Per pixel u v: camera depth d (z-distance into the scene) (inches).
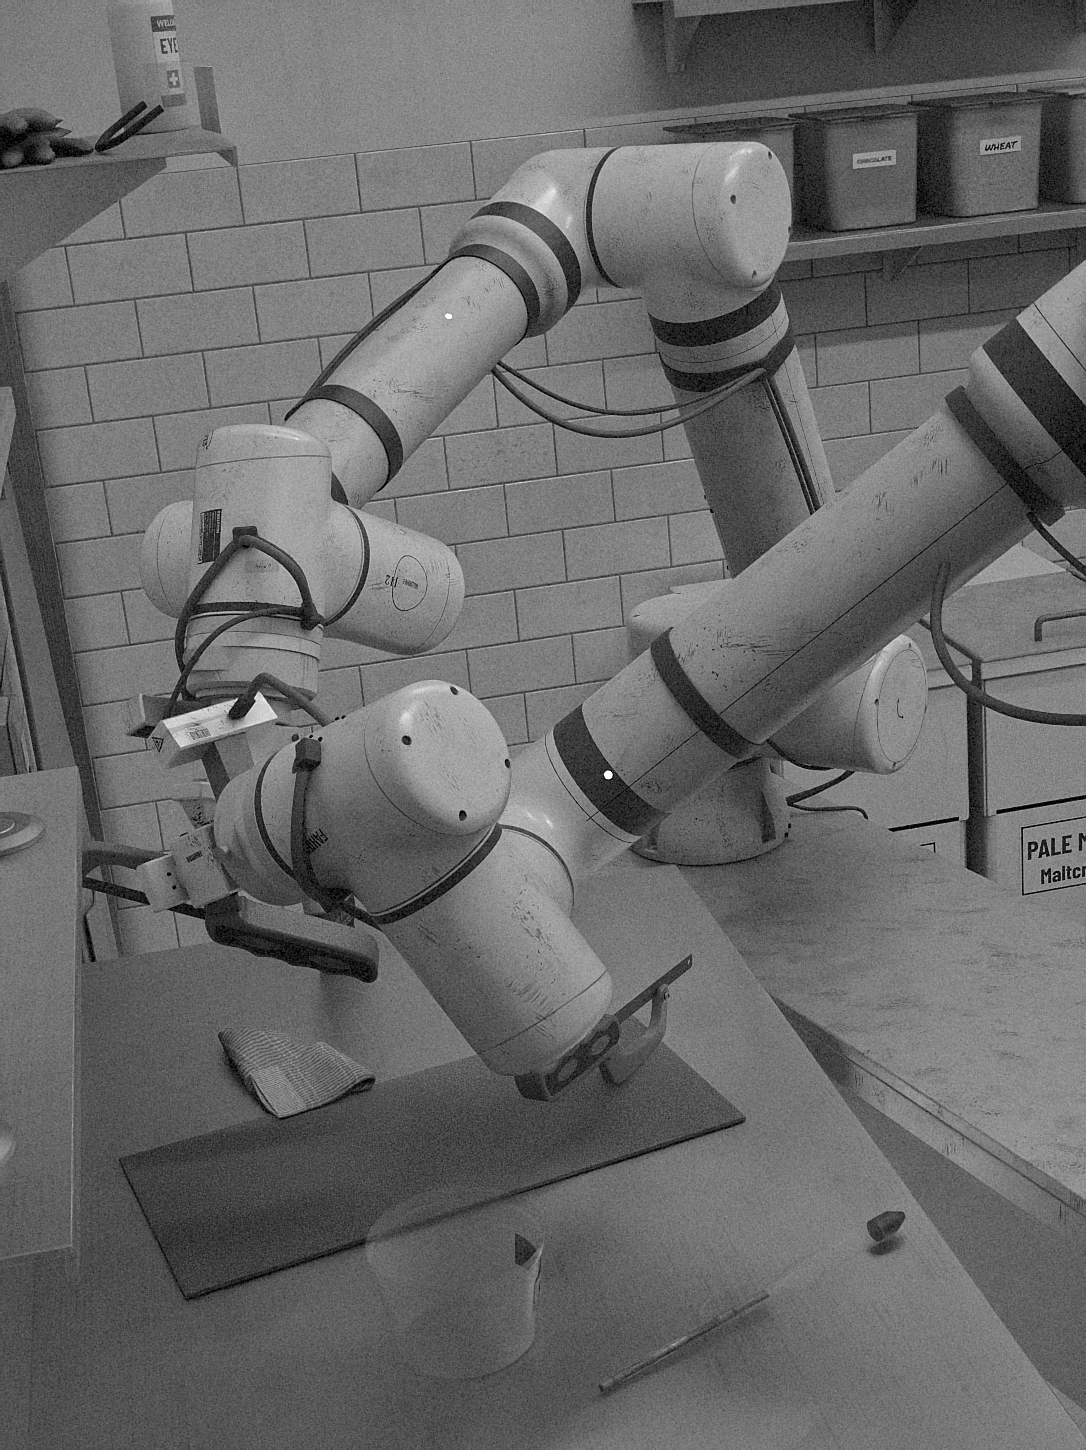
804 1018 79.24
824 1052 78.63
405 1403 49.77
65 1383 51.69
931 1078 73.89
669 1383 49.60
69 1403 50.91
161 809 147.18
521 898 50.00
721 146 73.81
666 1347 50.37
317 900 50.38
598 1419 48.58
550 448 144.95
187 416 138.91
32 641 82.31
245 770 53.63
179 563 64.57
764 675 52.18
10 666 88.97
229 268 136.47
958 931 84.88
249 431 57.58
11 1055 30.18
